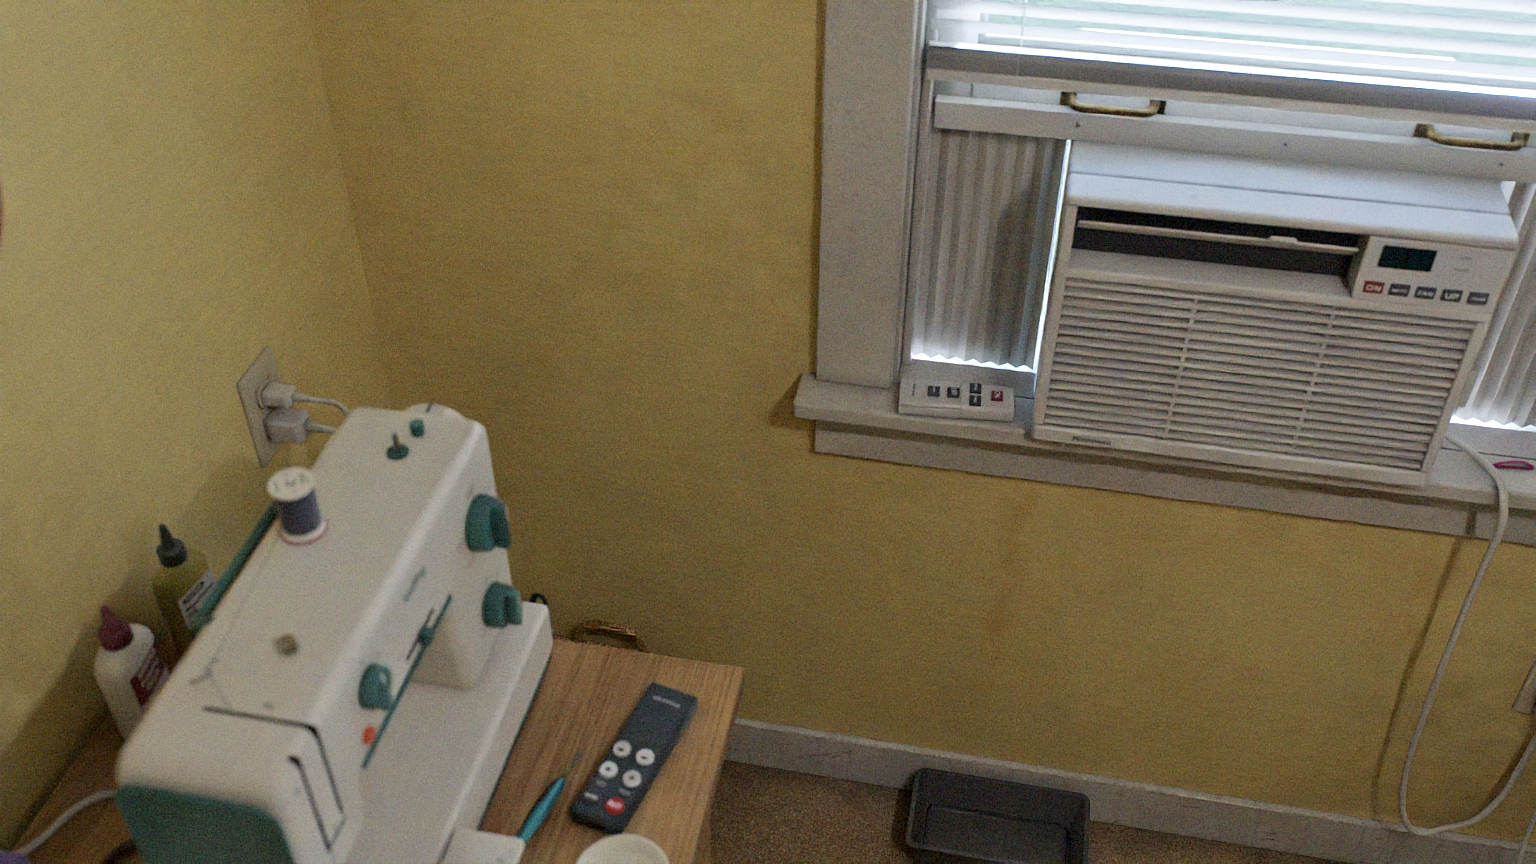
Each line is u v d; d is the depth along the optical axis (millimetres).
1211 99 1377
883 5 1362
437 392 1818
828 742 2081
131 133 1240
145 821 908
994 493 1739
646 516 1883
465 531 1132
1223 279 1417
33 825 1196
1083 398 1531
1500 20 1284
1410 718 1837
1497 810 1912
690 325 1671
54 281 1165
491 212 1626
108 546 1283
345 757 963
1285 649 1805
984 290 1638
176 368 1353
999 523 1768
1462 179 1404
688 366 1710
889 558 1843
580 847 1179
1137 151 1448
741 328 1658
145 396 1310
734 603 1955
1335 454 1513
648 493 1856
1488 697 1788
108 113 1205
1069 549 1772
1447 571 1676
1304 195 1385
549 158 1565
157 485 1347
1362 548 1680
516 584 2020
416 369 1800
